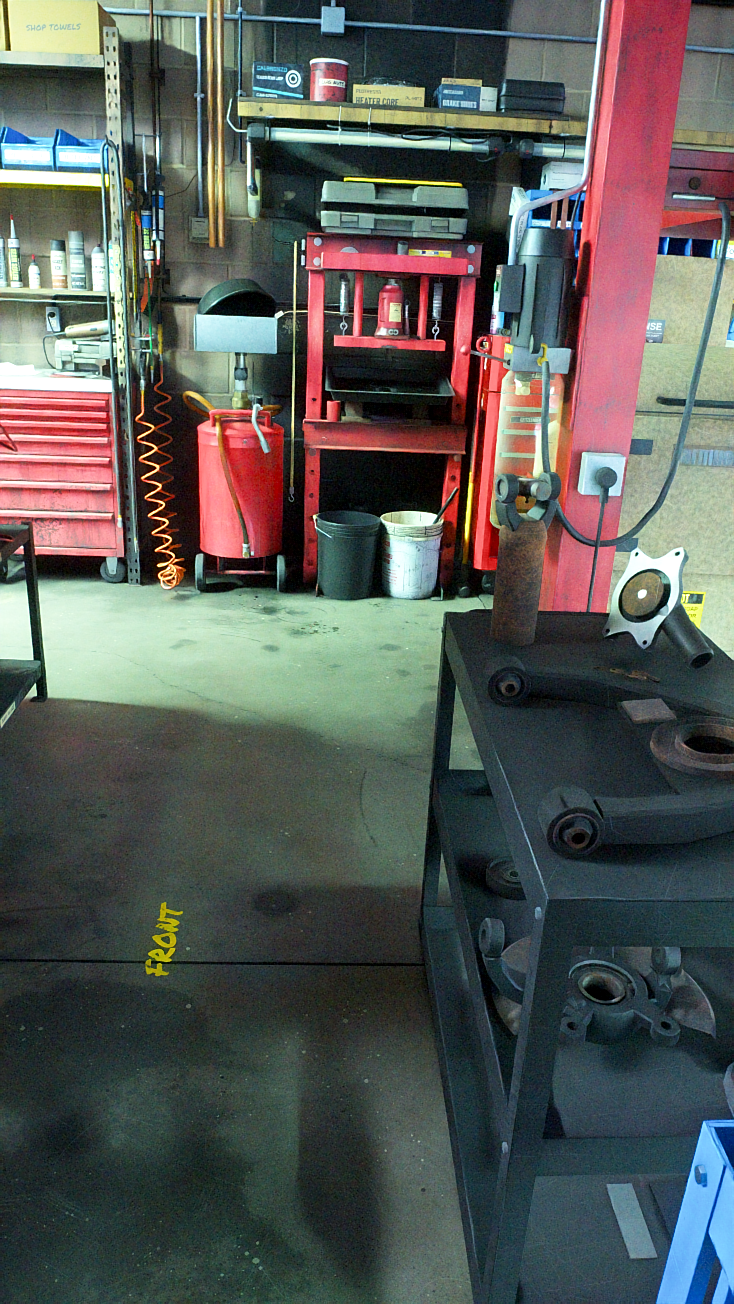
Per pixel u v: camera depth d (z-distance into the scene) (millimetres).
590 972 1292
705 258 3582
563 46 4109
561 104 3824
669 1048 1232
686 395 2988
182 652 3709
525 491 1473
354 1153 1585
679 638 1482
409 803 2693
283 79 3839
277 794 2707
